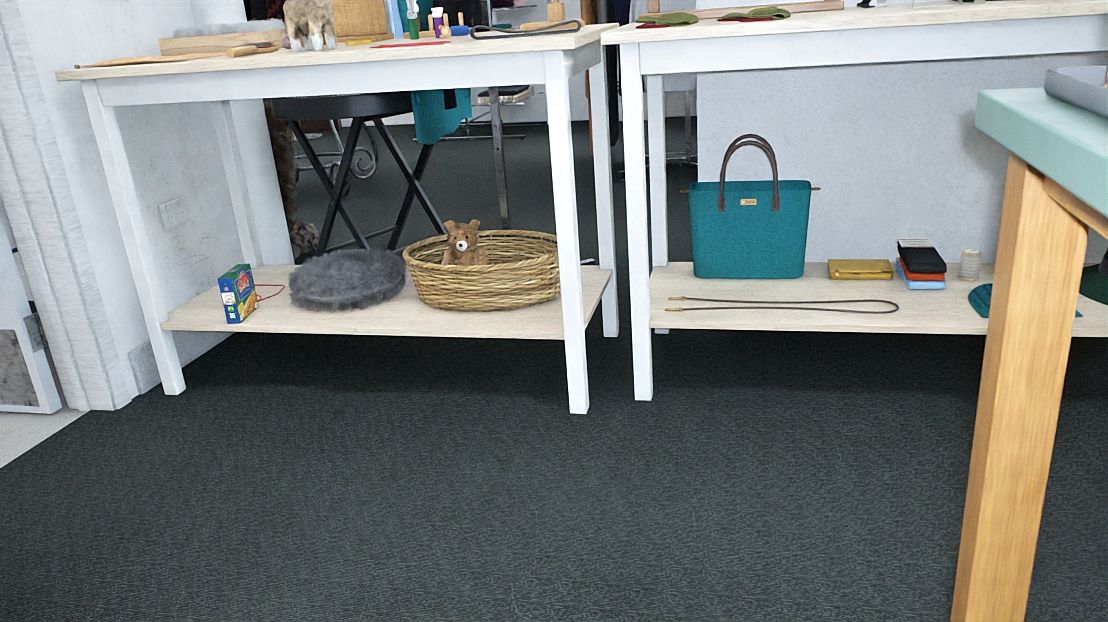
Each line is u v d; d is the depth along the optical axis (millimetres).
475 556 1556
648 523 1613
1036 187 649
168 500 1817
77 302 2153
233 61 1879
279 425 2113
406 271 2541
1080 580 1378
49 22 2039
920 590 1384
